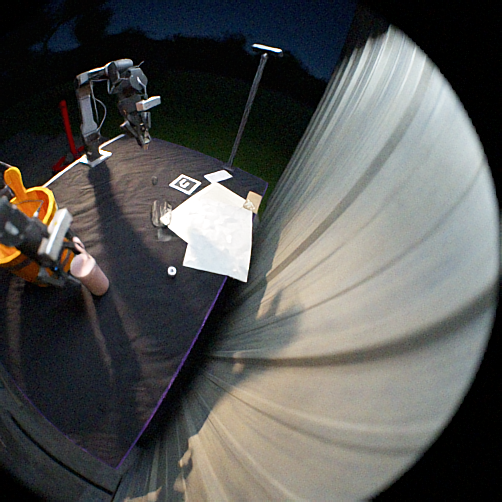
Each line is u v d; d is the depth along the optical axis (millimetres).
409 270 108
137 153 800
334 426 92
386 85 136
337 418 98
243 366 423
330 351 163
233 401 336
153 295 468
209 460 210
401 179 140
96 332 385
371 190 222
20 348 287
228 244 596
